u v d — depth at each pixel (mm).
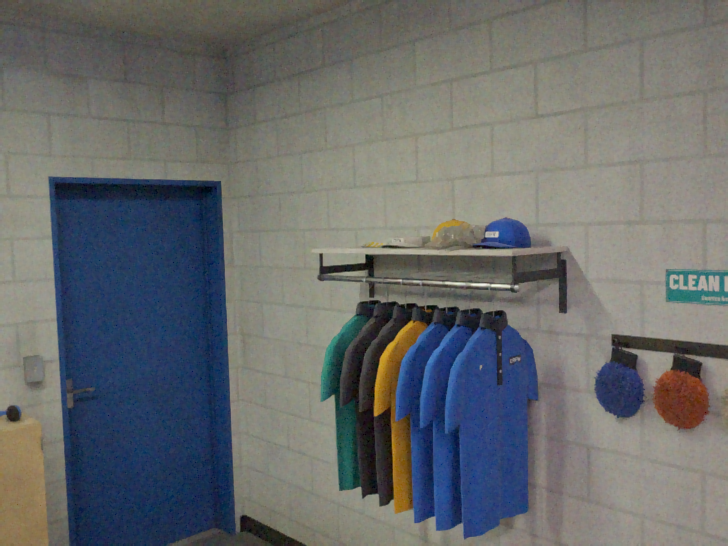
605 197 2440
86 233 3721
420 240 2857
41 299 3422
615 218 2418
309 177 3614
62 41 3455
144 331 3963
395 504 2591
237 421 4222
